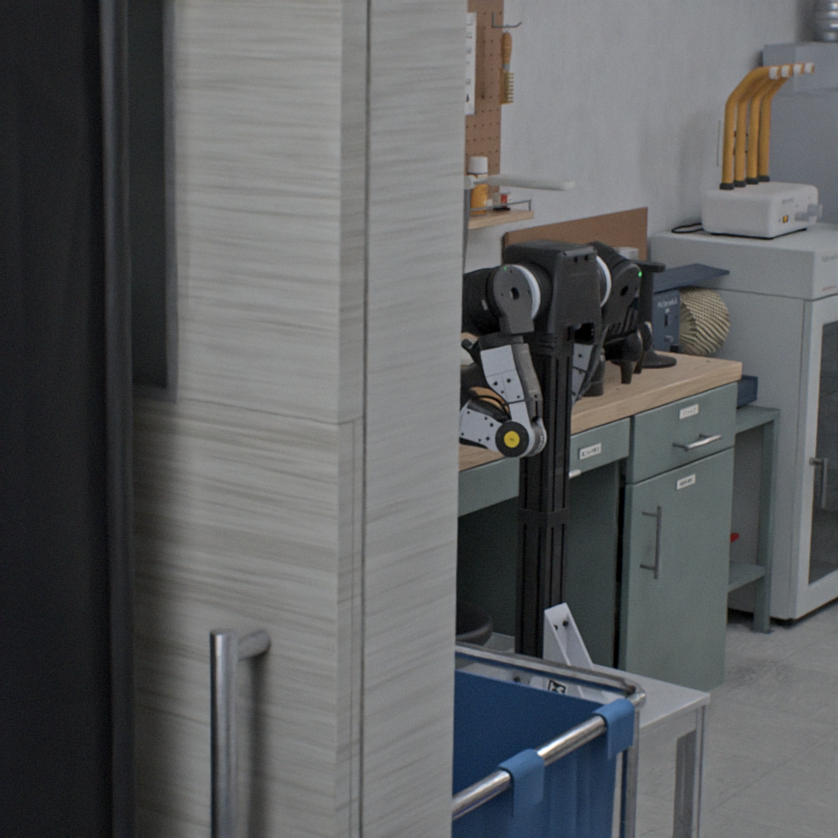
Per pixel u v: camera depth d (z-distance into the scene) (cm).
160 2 185.4
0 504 170.9
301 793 189.2
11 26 166.0
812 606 578.8
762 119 588.1
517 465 417.0
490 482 410.0
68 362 175.8
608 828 264.0
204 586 191.6
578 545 465.0
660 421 461.3
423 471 191.7
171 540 192.9
